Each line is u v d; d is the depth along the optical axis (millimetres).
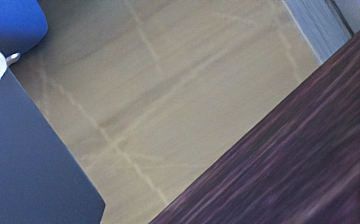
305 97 74
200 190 81
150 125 261
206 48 256
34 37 251
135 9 260
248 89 254
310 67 249
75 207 53
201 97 257
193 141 259
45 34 267
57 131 268
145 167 263
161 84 260
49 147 53
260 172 60
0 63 53
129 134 263
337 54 82
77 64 265
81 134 266
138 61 261
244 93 254
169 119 260
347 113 52
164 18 258
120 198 265
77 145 267
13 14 234
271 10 251
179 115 259
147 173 263
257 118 254
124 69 262
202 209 69
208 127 257
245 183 62
